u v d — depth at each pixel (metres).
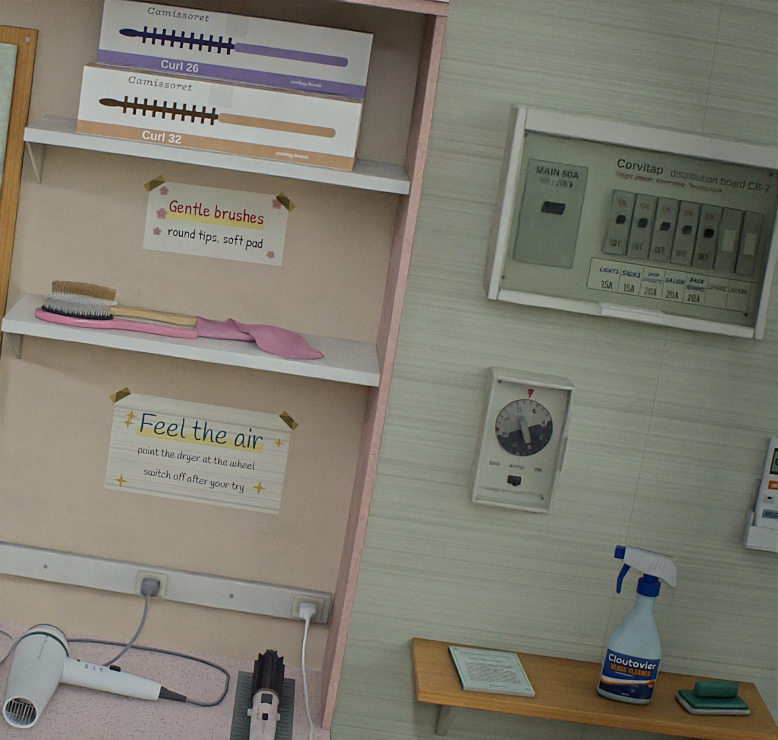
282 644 2.649
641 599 2.444
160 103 2.343
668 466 2.539
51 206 2.563
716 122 2.435
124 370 2.597
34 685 2.344
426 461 2.584
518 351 2.536
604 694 2.473
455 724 2.658
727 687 2.465
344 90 2.399
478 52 2.460
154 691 2.455
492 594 2.611
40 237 2.574
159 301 2.570
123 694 2.459
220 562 2.636
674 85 2.433
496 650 2.618
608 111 2.452
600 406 2.536
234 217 2.532
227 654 2.663
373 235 2.512
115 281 2.573
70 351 2.602
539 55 2.450
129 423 2.611
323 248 2.525
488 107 2.474
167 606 2.660
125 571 2.637
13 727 2.336
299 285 2.540
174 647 2.671
